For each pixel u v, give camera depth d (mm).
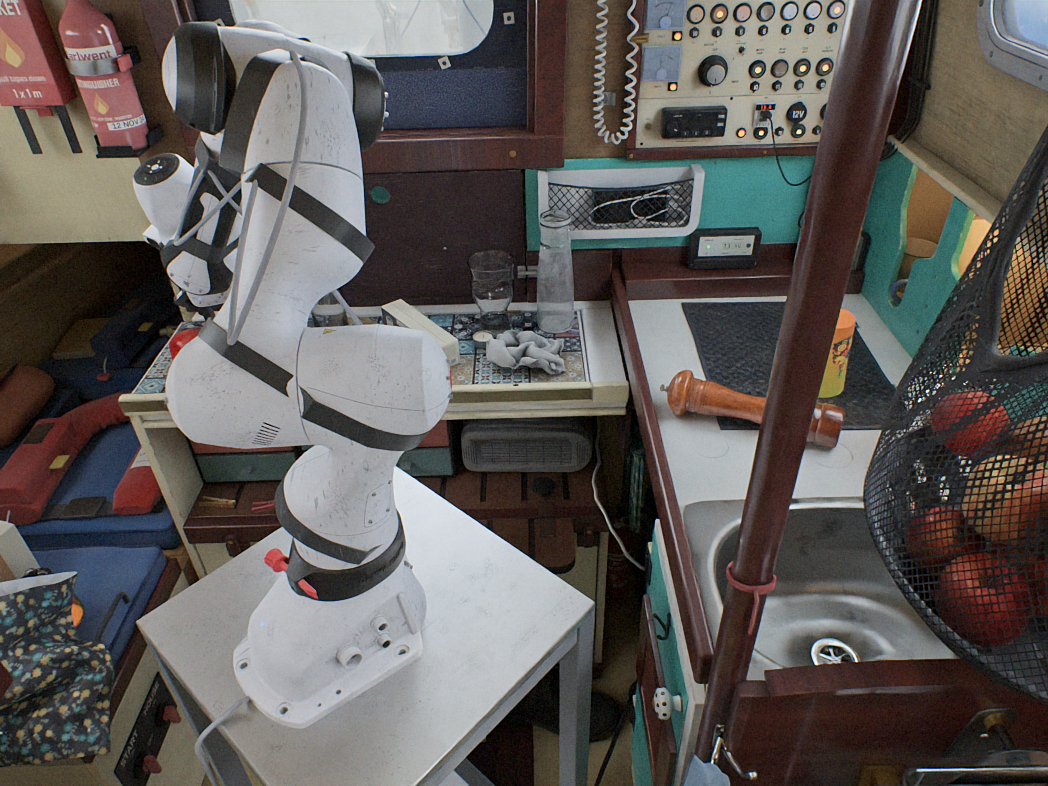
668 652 999
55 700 1221
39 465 1568
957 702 735
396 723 779
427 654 845
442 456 1515
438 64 1314
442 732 770
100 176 1389
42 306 2171
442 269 1492
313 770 742
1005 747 724
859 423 1142
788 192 1417
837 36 1249
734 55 1263
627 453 1406
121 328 1993
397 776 735
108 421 1778
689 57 1264
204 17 1266
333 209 666
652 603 1124
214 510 1493
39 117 1325
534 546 1399
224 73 702
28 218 1436
